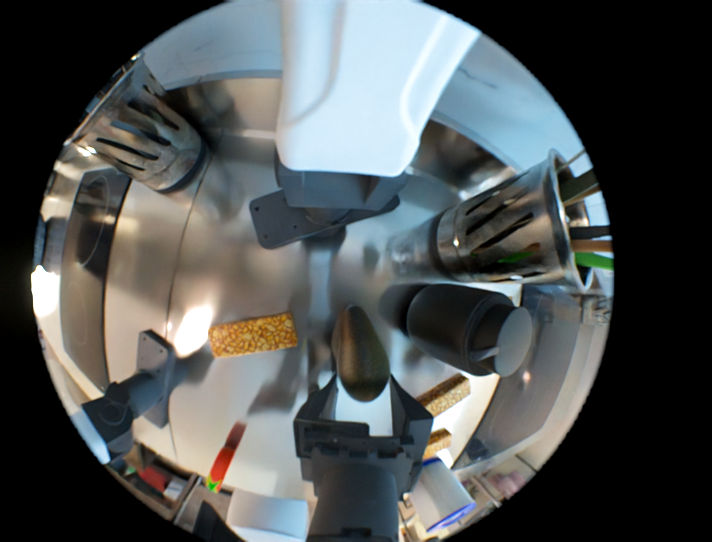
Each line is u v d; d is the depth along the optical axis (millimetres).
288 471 219
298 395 223
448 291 171
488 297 125
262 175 225
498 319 107
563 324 259
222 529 69
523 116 82
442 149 175
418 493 177
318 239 228
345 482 74
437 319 161
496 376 243
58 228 187
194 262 218
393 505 56
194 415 213
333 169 78
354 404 227
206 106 165
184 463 206
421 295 205
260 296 223
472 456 236
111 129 74
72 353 184
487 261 151
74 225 192
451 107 127
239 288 221
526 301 244
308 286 226
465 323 127
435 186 239
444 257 217
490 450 240
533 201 84
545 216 76
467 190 229
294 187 90
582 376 294
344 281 229
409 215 236
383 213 233
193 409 213
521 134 104
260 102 164
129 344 207
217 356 204
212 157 225
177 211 217
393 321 232
